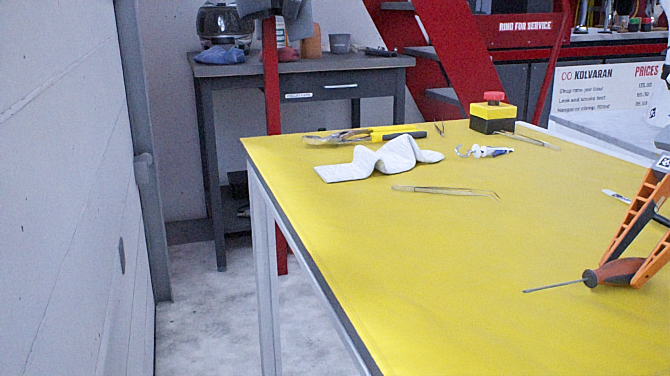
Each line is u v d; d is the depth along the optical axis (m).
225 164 2.928
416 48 2.730
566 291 0.522
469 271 0.563
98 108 1.123
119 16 1.814
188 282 2.302
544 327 0.466
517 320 0.477
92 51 1.117
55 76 0.727
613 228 0.661
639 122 1.329
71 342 0.656
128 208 1.509
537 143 1.025
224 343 1.889
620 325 0.467
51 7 0.757
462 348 0.440
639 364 0.418
